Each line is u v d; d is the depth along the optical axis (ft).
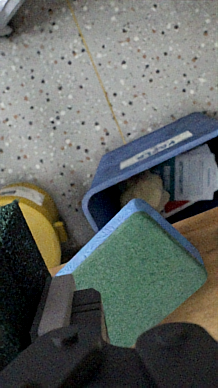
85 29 3.345
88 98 3.506
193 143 2.537
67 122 3.564
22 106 3.529
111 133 3.587
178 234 0.960
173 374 0.199
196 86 3.465
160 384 0.193
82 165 3.668
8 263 0.352
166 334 0.230
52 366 0.226
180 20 3.313
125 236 0.884
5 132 3.593
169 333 0.230
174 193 3.329
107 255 0.897
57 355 0.237
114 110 3.532
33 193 3.470
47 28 3.344
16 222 0.406
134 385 0.225
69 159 3.655
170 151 2.559
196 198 3.339
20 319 0.328
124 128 3.574
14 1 2.861
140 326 0.947
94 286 0.918
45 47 3.389
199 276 0.909
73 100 3.511
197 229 1.004
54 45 3.384
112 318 0.942
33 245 0.436
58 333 0.254
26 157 3.653
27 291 0.365
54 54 3.405
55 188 3.729
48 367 0.226
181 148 2.546
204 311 1.060
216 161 3.627
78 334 0.260
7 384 0.183
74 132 3.588
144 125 3.564
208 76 3.439
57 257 3.184
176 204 3.359
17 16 3.316
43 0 3.279
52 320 0.294
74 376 0.220
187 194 3.330
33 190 3.547
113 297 0.926
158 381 0.196
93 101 3.512
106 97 3.501
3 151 3.640
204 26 3.323
